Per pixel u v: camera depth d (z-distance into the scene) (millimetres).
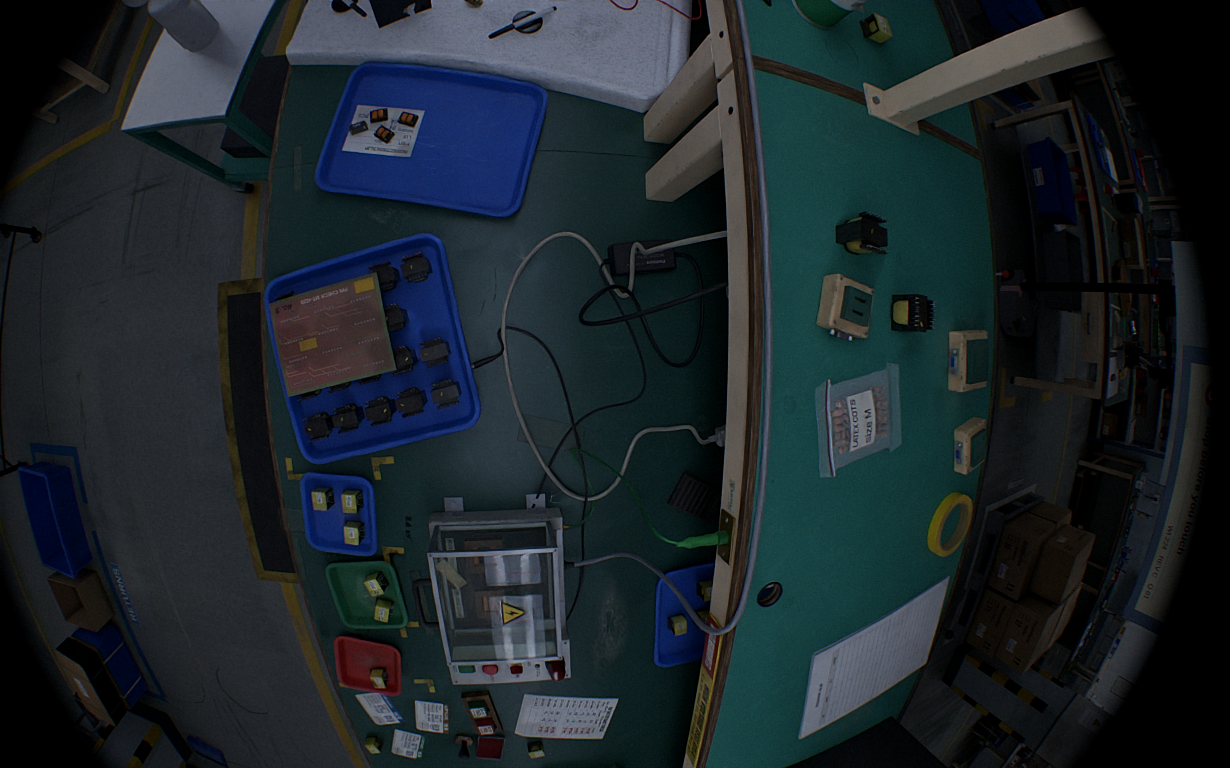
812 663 511
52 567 928
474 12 611
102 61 855
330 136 602
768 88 404
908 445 495
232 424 1300
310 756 1490
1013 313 1813
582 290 744
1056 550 1635
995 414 2037
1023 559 1808
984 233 495
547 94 690
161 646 1281
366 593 729
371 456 709
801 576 484
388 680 742
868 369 466
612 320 593
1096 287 1248
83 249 1034
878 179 443
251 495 1340
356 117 627
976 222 489
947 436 513
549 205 717
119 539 1205
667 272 768
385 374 696
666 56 685
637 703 875
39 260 942
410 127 650
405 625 729
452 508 743
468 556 612
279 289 637
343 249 660
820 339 448
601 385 769
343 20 564
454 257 698
